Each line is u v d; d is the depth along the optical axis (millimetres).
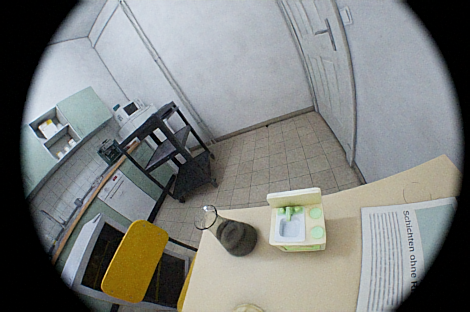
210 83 1870
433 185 134
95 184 1203
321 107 1578
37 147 584
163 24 1310
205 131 2451
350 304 104
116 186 1285
